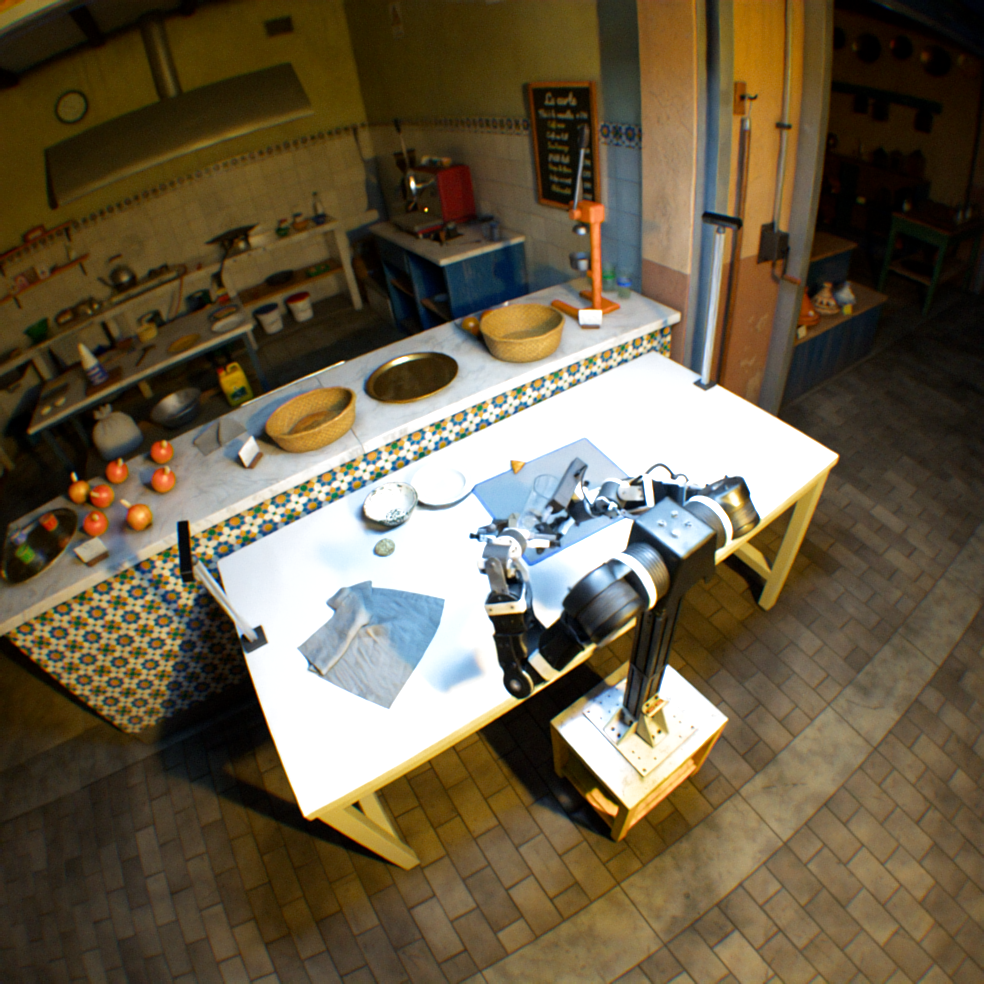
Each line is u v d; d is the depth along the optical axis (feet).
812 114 5.502
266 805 5.536
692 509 2.876
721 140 4.954
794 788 4.999
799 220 6.571
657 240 6.494
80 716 6.494
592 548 4.448
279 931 4.450
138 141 9.880
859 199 15.278
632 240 7.510
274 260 14.829
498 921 4.469
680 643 6.565
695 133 5.138
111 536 4.792
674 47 4.650
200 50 10.293
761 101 5.258
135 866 4.913
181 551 3.267
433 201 10.532
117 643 5.061
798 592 6.820
